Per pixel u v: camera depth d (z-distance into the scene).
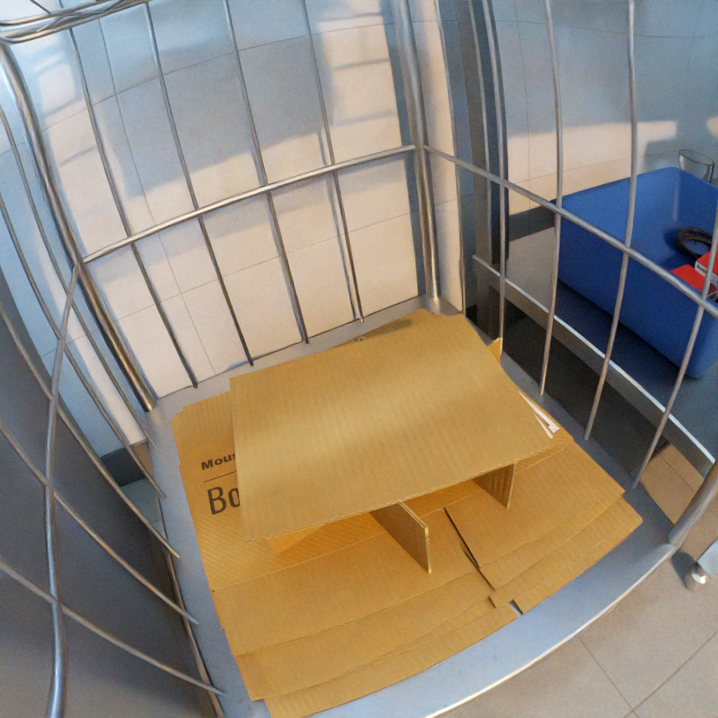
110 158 0.497
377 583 0.403
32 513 0.289
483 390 0.438
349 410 0.445
